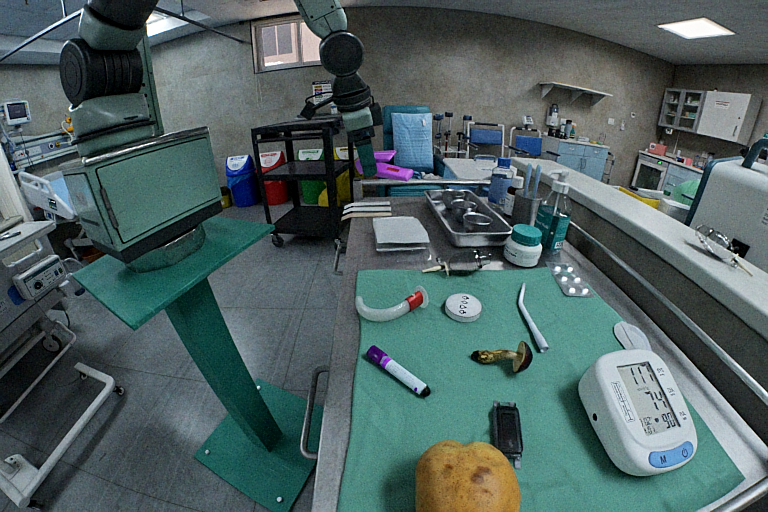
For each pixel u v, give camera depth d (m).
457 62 2.918
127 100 0.350
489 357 0.282
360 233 0.593
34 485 0.532
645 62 2.617
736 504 0.081
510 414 0.225
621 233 0.456
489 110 3.208
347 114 0.442
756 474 0.110
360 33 2.760
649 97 2.869
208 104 3.113
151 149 0.382
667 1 1.226
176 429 0.975
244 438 0.974
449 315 0.360
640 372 0.200
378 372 0.290
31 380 1.014
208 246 0.536
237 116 3.225
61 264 1.045
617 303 0.357
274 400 1.148
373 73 3.013
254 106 3.173
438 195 0.742
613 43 2.564
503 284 0.419
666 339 0.279
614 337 0.298
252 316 1.668
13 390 0.924
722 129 1.959
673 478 0.139
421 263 0.483
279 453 0.932
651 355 0.208
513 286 0.413
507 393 0.254
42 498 0.557
